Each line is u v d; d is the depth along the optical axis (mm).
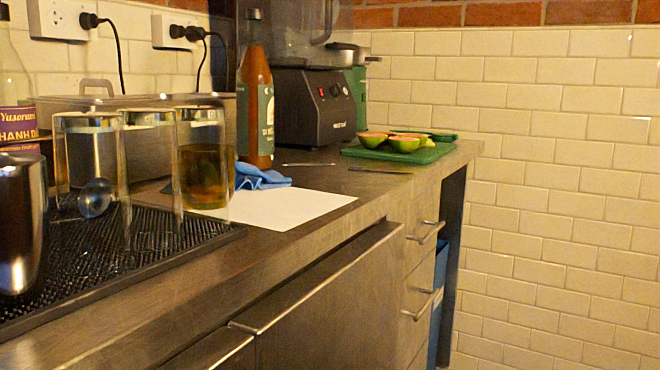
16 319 362
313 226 637
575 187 1468
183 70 1304
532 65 1462
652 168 1369
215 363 447
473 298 1676
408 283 1099
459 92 1575
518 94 1494
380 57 1541
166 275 473
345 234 701
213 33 1215
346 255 719
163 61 1241
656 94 1334
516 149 1526
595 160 1430
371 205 775
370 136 1198
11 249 362
